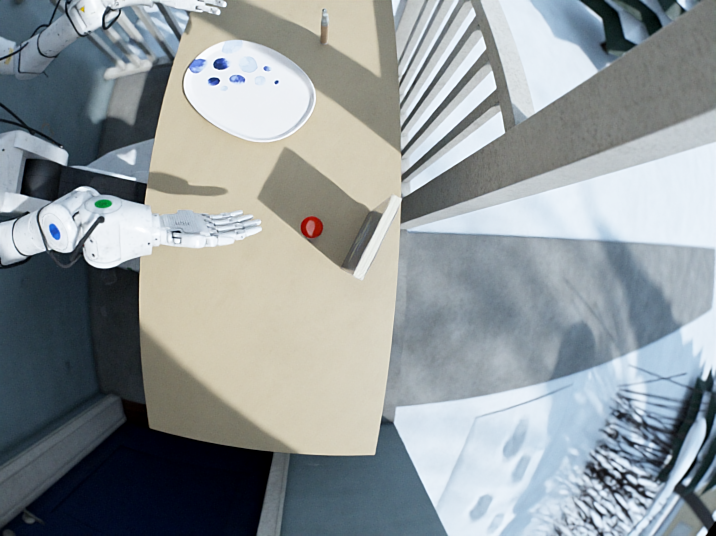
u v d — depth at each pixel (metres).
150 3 0.408
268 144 0.657
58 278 1.111
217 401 0.635
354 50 0.666
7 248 0.385
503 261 1.525
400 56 1.136
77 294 1.252
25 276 0.887
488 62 0.502
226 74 0.656
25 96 0.757
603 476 1.303
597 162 0.258
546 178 0.366
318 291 0.645
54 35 0.377
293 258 0.648
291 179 0.654
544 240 1.529
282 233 0.650
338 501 0.774
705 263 1.518
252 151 0.656
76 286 1.248
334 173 0.654
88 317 1.331
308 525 0.653
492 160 0.487
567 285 1.519
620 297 1.513
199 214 0.503
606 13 1.128
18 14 0.524
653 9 0.630
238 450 1.255
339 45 0.667
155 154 0.657
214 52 0.659
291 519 0.679
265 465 1.152
